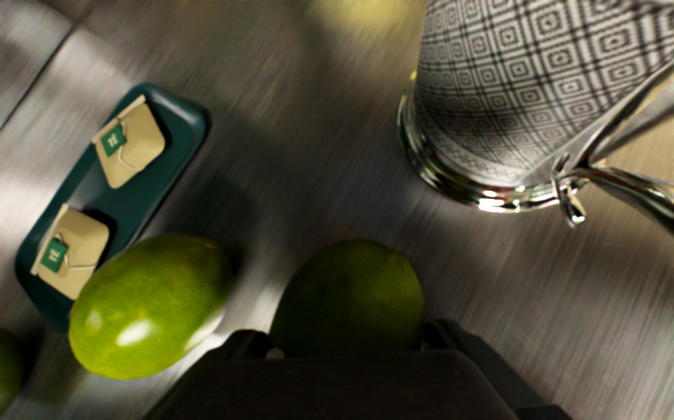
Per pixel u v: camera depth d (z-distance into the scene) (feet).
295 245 0.442
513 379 0.185
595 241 0.351
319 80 0.506
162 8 0.664
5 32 0.631
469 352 0.219
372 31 0.506
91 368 0.286
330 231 0.434
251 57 0.558
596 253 0.348
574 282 0.346
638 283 0.330
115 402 0.447
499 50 0.171
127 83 0.626
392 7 0.509
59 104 0.669
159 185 0.521
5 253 0.590
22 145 0.666
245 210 0.477
